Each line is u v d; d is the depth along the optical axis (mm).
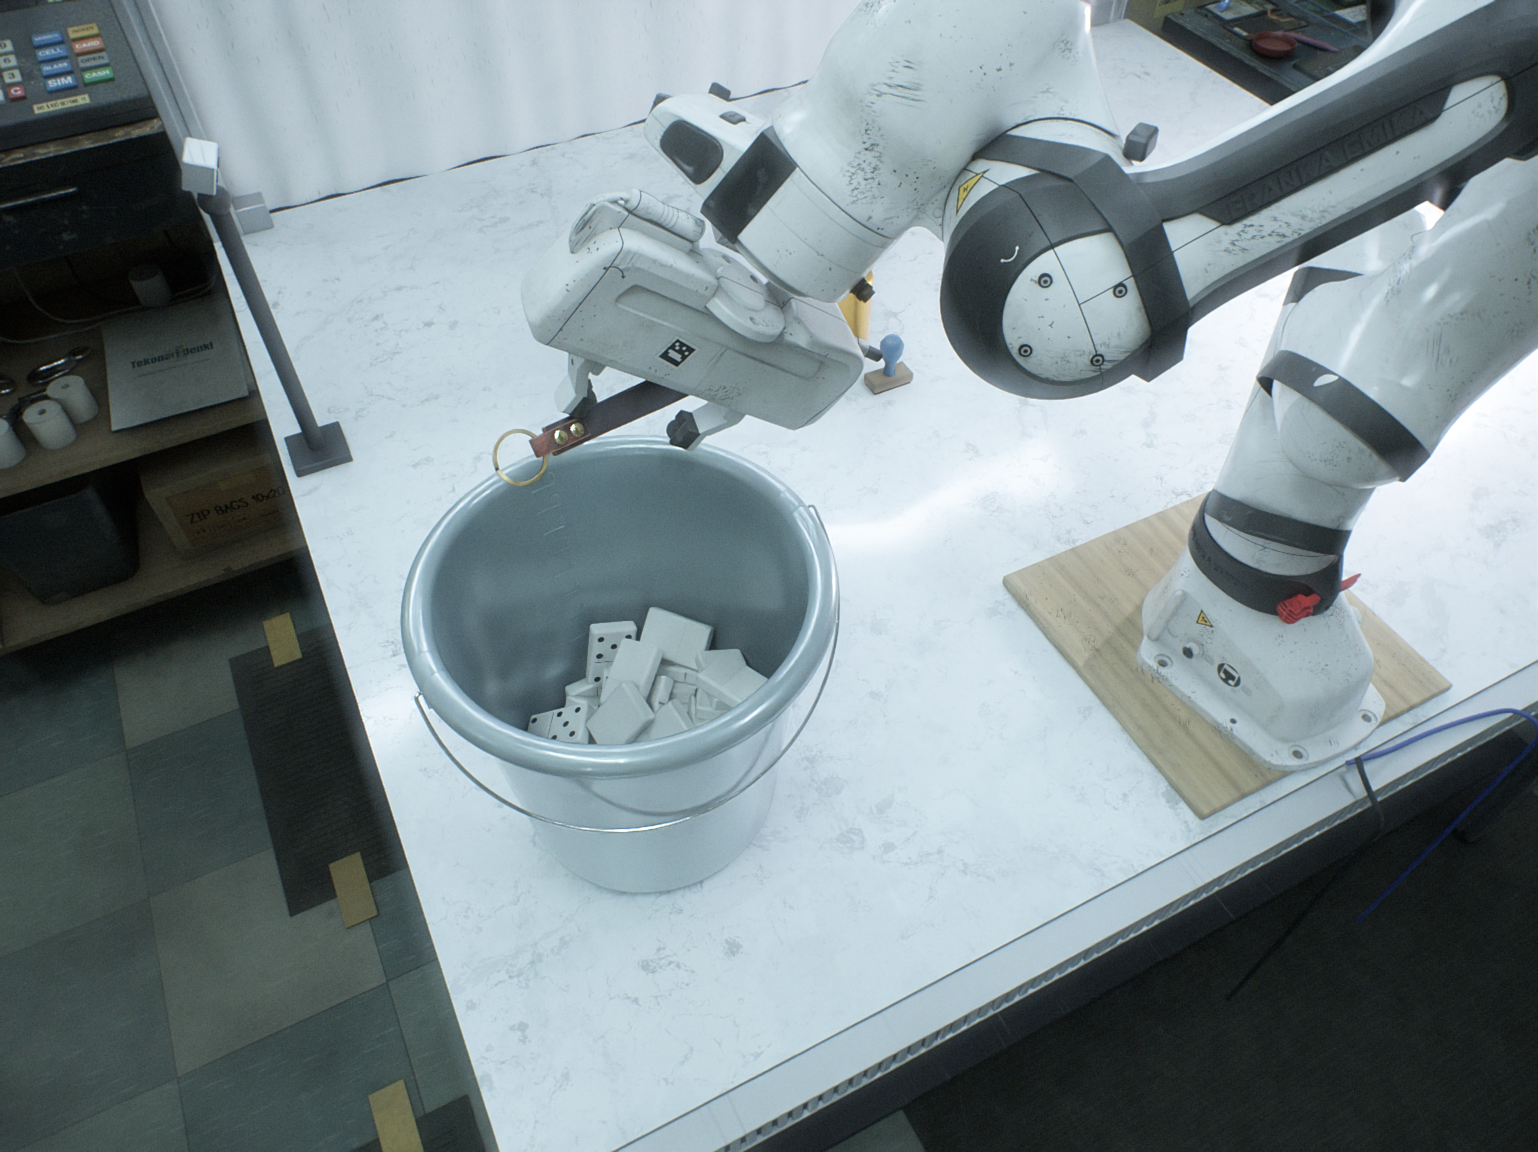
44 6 1533
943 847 902
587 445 817
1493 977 1671
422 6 1424
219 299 2063
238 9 1331
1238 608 922
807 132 514
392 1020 1634
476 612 810
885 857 896
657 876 836
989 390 1271
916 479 1177
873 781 942
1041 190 446
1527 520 1139
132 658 2062
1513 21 410
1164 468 1188
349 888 1764
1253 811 925
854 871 889
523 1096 779
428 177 1572
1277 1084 1572
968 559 1104
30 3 1526
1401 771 951
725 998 823
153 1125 1540
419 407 1252
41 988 1664
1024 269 448
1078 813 922
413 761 954
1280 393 739
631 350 582
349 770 1904
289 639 2086
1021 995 865
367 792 1876
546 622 897
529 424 1234
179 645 2082
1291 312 786
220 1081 1578
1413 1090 1567
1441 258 676
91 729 1961
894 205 527
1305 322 748
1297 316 767
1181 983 1667
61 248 1553
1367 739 968
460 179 1568
